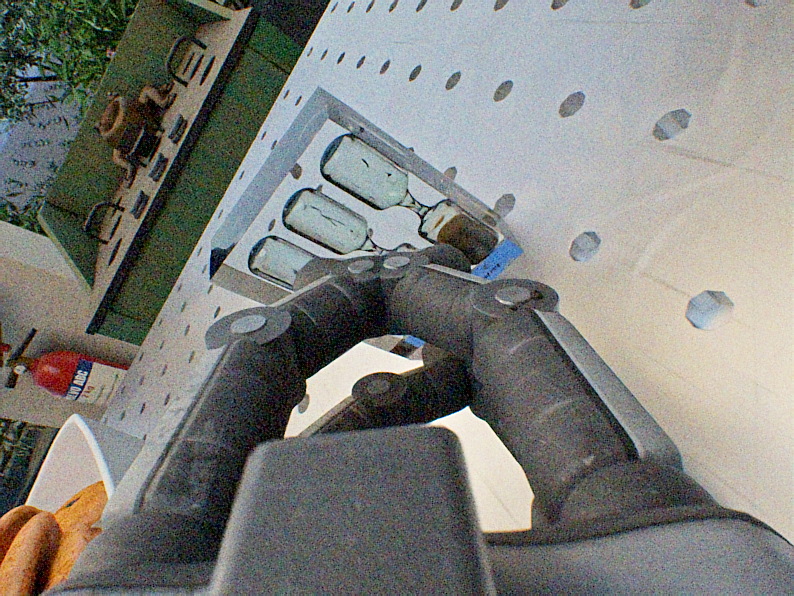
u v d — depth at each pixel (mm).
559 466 65
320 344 107
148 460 70
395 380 144
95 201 1087
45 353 1213
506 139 245
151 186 746
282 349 99
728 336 141
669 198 170
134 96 1040
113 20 3411
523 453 74
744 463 128
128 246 706
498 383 86
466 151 266
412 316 114
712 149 165
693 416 141
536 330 88
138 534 59
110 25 3649
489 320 97
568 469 64
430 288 112
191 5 840
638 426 66
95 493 436
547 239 203
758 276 141
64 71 3199
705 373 142
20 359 1125
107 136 907
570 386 73
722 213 155
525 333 88
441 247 132
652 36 200
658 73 191
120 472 319
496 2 298
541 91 238
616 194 186
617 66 208
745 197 151
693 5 191
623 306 168
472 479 189
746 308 141
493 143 251
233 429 76
